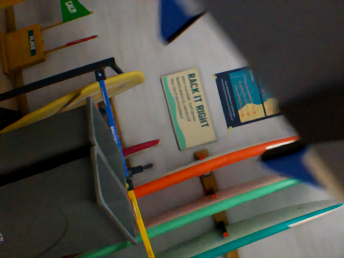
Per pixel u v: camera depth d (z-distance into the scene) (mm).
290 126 120
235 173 3127
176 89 3053
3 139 1652
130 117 2977
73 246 1719
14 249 1576
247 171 3148
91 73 2926
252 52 110
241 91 3173
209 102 3116
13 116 2601
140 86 3007
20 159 1600
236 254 3060
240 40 109
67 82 2879
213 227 3065
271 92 116
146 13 3044
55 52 2866
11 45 2616
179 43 3090
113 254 2880
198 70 3111
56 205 1486
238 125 3153
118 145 2245
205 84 3117
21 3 2810
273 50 106
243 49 111
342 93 97
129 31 3008
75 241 1686
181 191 3030
